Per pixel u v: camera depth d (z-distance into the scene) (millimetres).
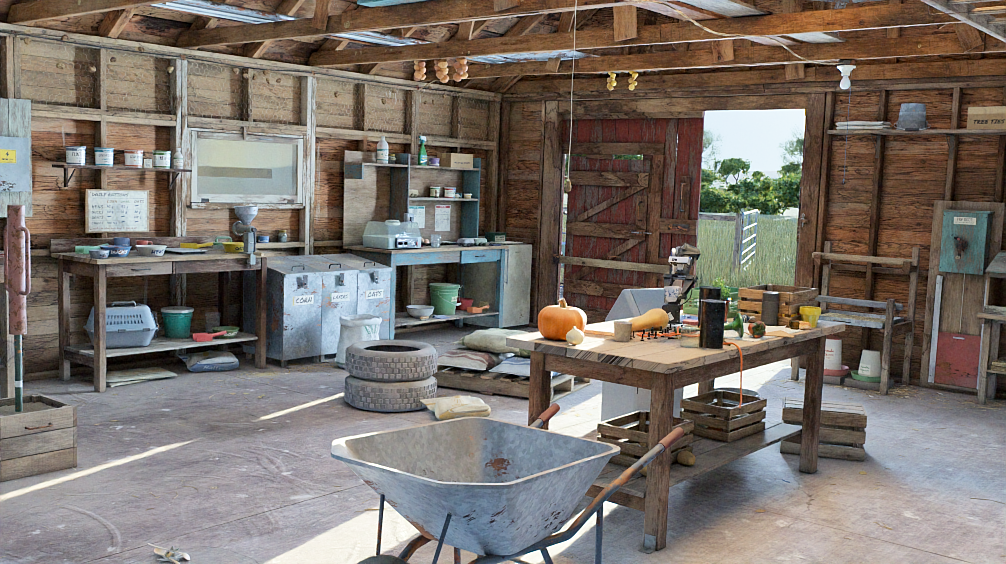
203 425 5696
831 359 7659
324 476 4816
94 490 4484
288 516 4235
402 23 5796
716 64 7194
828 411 5473
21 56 6531
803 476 5107
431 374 6303
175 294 7473
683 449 4514
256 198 7948
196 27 7229
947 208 7428
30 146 6521
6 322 5927
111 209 7003
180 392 6522
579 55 7854
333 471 4902
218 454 5125
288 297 7427
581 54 7846
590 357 4017
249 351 7704
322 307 7688
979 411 6819
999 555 4075
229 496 4468
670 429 3968
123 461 4943
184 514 4214
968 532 4342
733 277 15471
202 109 7598
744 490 4833
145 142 7262
